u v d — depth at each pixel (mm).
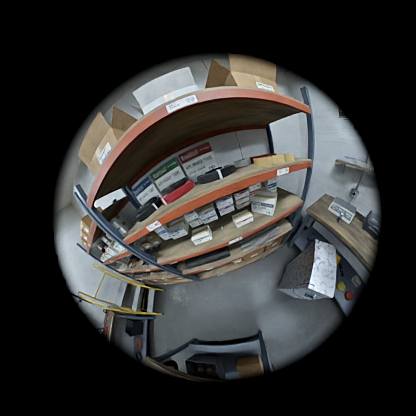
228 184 324
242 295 845
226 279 1126
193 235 624
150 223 347
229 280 1097
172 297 1029
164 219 351
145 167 492
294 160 326
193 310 803
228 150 601
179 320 657
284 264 920
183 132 324
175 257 589
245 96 96
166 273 977
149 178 501
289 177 873
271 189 694
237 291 917
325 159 341
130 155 218
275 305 553
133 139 122
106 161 109
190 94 81
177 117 174
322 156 359
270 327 346
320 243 346
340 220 255
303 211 1063
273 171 312
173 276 913
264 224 554
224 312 709
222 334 438
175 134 305
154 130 180
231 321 578
